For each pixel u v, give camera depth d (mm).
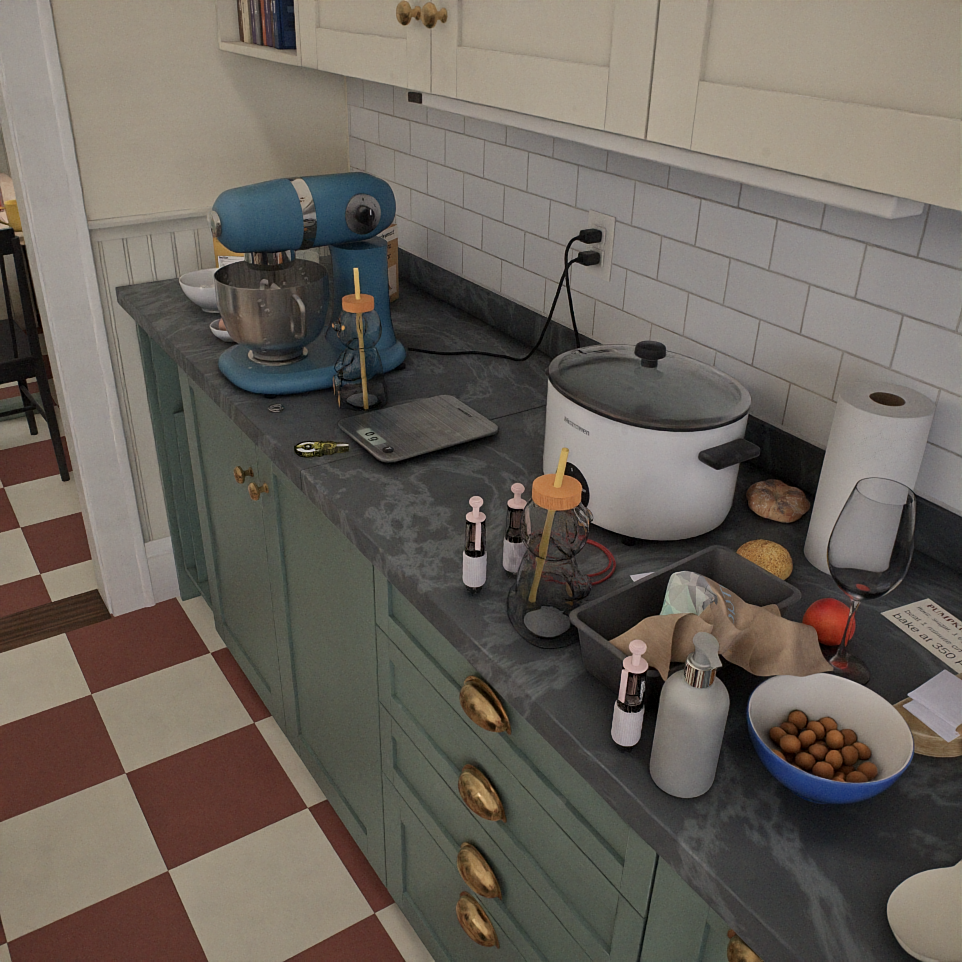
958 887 772
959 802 863
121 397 2322
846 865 800
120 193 2122
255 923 1746
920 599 1148
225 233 1537
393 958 1691
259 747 2143
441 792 1354
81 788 2021
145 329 2019
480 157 1884
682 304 1516
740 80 931
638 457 1174
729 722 952
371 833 1691
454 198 2003
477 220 1951
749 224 1359
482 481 1388
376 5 1474
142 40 2012
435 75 1371
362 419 1525
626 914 998
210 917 1754
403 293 2171
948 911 754
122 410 2337
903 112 790
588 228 1655
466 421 1527
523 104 1217
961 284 1114
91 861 1856
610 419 1172
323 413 1584
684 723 816
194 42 2073
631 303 1618
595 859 1024
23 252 4348
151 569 2559
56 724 2189
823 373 1317
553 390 1266
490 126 1828
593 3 1074
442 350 1855
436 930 1554
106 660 2396
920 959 704
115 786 2029
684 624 897
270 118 2240
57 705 2245
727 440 1182
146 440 2407
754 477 1418
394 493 1351
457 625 1086
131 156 2101
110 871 1837
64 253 2091
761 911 759
